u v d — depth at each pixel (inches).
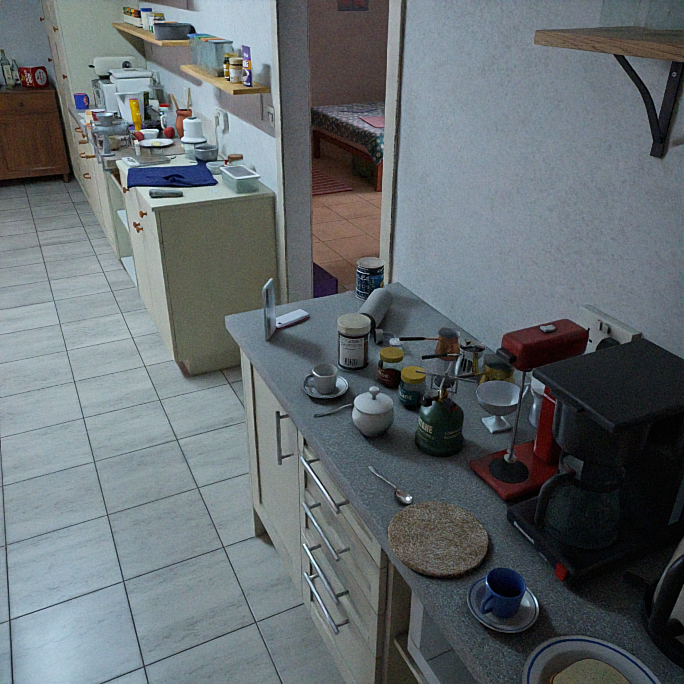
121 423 119.12
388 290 84.79
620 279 53.89
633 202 51.24
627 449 40.08
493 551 46.47
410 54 74.32
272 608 84.65
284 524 80.24
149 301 144.49
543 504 43.46
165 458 110.59
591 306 57.18
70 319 154.68
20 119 237.05
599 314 55.84
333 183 255.62
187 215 118.33
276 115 113.41
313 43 310.30
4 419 120.07
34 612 84.15
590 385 40.97
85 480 105.76
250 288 130.24
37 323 152.82
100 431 117.03
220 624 82.58
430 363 68.87
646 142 49.16
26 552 92.73
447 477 53.24
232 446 113.46
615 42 39.51
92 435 116.01
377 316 73.72
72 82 196.01
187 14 151.35
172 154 147.61
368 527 50.30
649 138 48.86
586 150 54.37
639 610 42.35
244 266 127.59
